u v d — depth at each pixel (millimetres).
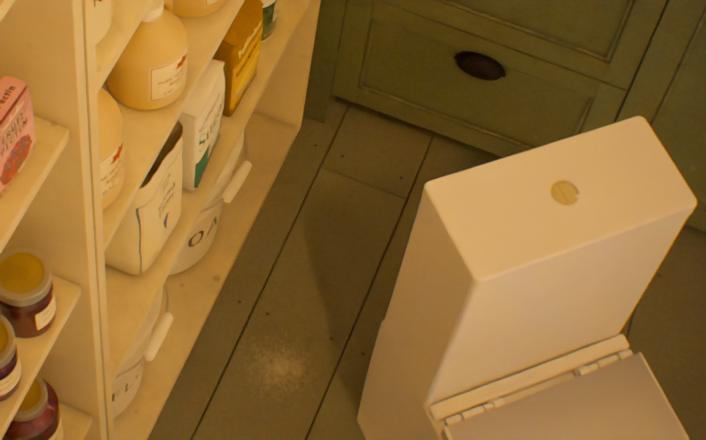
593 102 2552
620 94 2507
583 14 2405
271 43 2390
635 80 2465
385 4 2574
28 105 1311
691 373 2629
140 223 1974
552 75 2541
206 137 2123
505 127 2717
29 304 1536
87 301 1680
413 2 2540
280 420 2516
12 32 1307
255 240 2741
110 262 2086
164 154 2081
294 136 2776
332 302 2671
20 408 1773
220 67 2104
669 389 2605
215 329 2617
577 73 2512
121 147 1664
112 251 2058
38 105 1386
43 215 1557
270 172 2718
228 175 2353
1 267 1548
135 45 1733
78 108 1363
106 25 1455
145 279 2099
